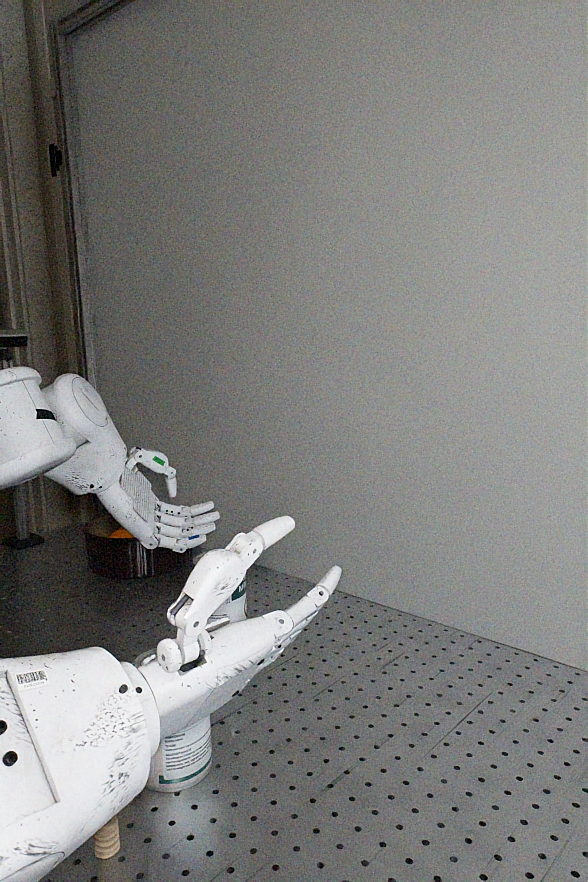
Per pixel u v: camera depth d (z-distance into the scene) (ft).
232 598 2.915
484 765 2.105
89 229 4.585
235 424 3.857
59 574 3.849
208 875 1.714
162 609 3.324
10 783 0.941
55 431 2.075
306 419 3.471
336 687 2.567
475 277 2.721
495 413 2.747
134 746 1.070
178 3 3.665
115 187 4.309
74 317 5.912
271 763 2.134
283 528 1.290
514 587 2.806
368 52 2.911
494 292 2.675
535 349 2.596
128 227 4.279
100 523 4.120
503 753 2.170
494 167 2.605
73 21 4.178
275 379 3.582
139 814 1.931
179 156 3.845
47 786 0.989
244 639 1.274
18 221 5.774
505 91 2.537
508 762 2.118
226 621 1.310
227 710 2.433
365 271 3.083
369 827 1.859
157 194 4.031
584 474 2.540
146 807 1.958
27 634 3.095
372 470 3.224
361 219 3.057
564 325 2.509
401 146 2.865
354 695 2.510
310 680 2.622
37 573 3.876
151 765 2.011
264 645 1.299
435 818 1.887
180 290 4.018
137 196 4.167
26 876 0.946
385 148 2.920
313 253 3.277
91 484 2.369
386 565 3.252
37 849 0.907
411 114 2.813
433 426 2.956
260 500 3.806
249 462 3.823
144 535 2.546
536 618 2.760
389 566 3.240
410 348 2.978
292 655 2.824
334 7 2.996
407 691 2.529
